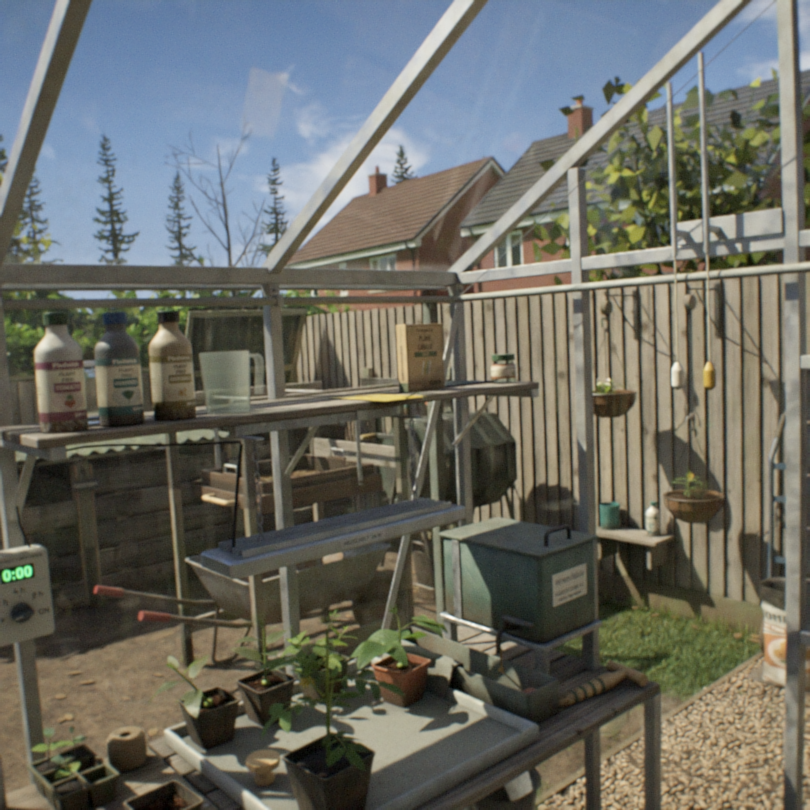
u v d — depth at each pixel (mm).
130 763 1467
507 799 2063
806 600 1521
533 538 1809
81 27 1017
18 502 1383
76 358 1244
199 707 1555
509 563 1745
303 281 1819
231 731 1553
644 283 1676
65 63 1058
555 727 1569
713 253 1589
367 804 1319
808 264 1419
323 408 1511
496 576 1778
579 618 1778
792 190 1457
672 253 1599
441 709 1652
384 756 1473
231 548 1354
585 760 1949
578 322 1851
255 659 1638
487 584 1801
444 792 1361
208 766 1428
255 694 1593
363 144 1474
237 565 1293
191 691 1579
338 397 1688
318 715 1650
